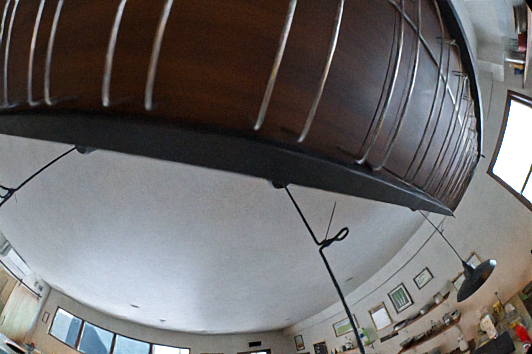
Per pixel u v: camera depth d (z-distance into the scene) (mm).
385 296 1199
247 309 1352
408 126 139
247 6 86
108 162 478
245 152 121
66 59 84
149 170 506
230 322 1720
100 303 1576
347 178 139
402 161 168
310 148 154
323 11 83
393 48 89
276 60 79
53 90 96
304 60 110
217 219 630
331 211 658
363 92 122
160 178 523
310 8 83
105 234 670
